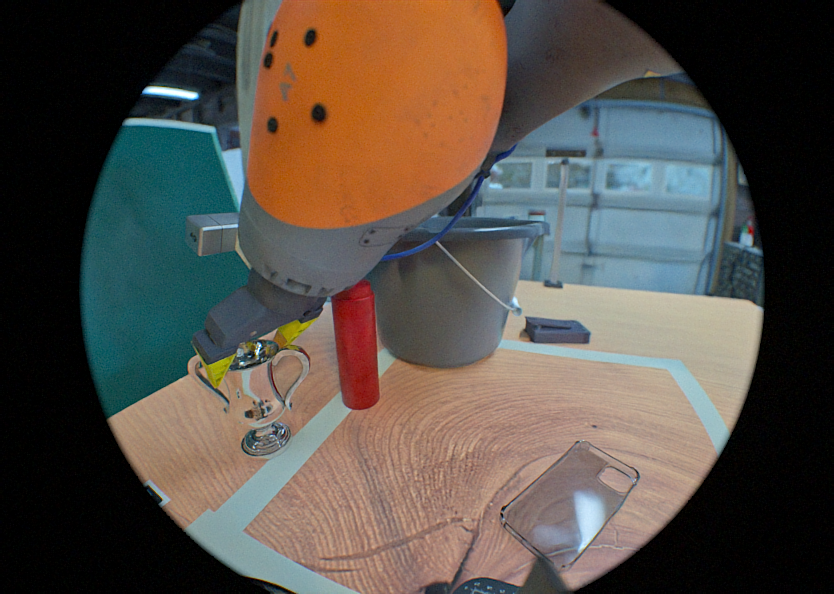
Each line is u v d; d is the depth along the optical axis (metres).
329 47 0.101
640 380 0.450
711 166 2.568
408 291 0.435
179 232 0.792
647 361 0.505
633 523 0.225
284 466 0.303
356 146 0.119
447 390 0.443
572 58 0.143
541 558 0.075
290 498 0.265
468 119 0.126
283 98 0.117
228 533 0.220
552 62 0.155
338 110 0.111
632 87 2.658
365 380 0.387
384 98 0.106
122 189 0.654
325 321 0.705
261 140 0.136
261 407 0.295
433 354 0.473
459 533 0.236
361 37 0.097
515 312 0.519
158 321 0.691
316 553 0.215
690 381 0.433
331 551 0.218
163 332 0.696
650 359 0.511
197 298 0.802
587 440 0.336
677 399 0.394
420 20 0.092
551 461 0.309
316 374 0.484
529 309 0.780
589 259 3.227
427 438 0.350
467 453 0.326
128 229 0.661
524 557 0.211
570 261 3.333
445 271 0.409
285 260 0.170
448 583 0.194
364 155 0.122
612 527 0.226
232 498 0.257
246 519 0.238
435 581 0.196
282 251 0.166
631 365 0.496
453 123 0.123
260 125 0.134
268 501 0.259
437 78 0.105
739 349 0.516
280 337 0.323
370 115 0.110
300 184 0.137
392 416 0.388
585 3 0.105
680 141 2.625
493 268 0.424
